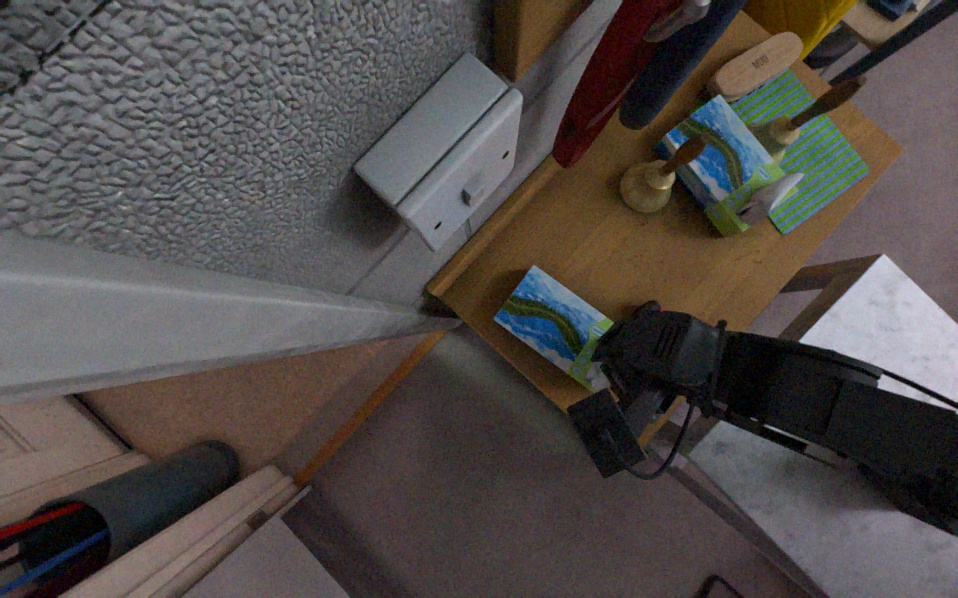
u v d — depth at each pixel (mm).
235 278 161
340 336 297
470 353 1404
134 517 967
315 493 1348
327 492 1368
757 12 630
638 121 465
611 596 1358
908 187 1462
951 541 514
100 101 82
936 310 533
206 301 134
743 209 512
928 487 453
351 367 1396
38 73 71
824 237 567
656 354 293
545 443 1388
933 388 526
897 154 576
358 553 1300
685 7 175
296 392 1388
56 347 99
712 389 279
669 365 277
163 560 871
